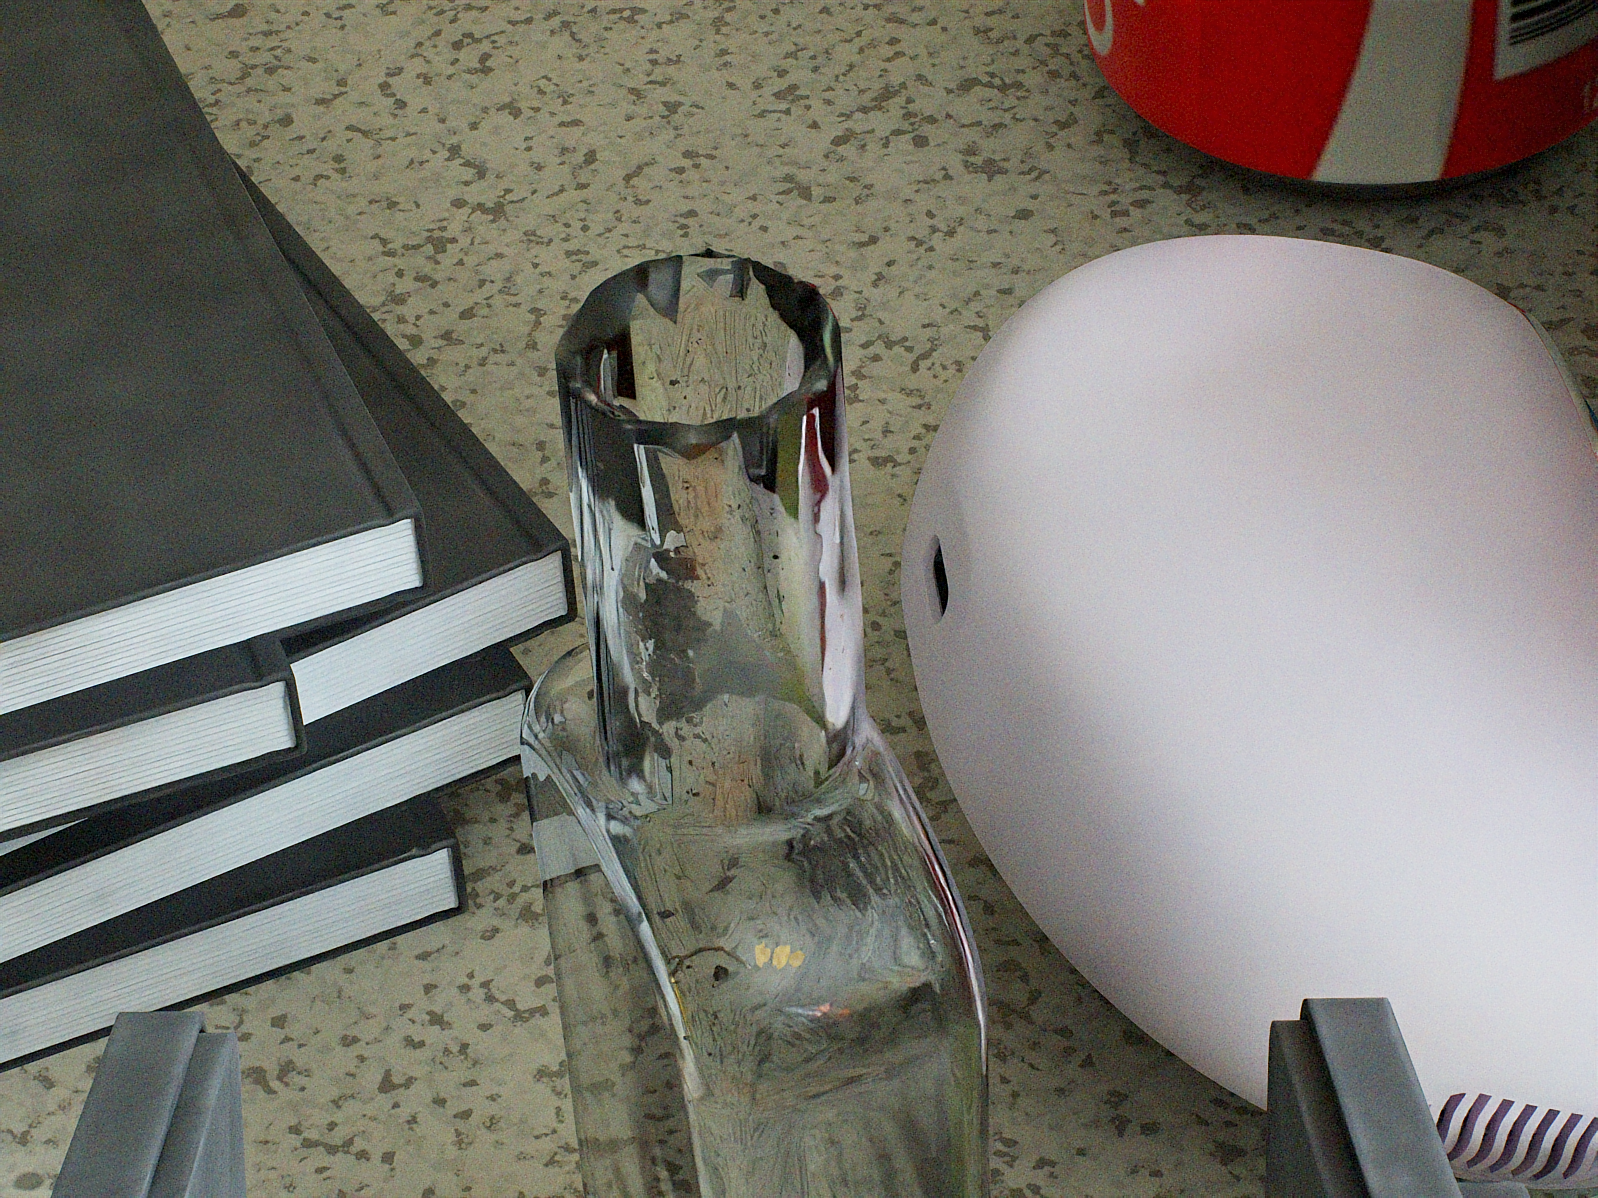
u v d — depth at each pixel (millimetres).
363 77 495
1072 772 344
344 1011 387
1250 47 449
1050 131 480
